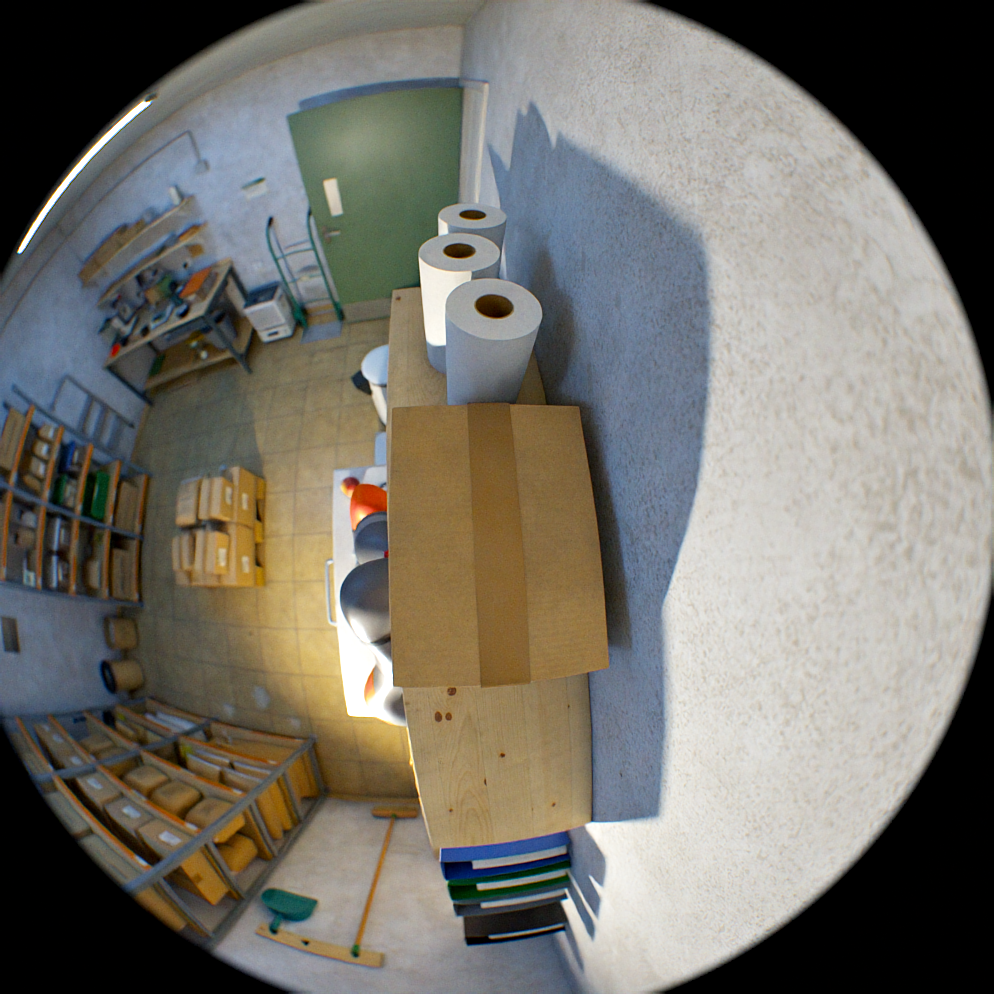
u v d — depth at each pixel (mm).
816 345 86
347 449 2269
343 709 1775
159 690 1577
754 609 149
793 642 112
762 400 136
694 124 75
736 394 157
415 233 1829
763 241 91
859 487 75
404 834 1185
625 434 310
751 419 148
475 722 403
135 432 2111
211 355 2235
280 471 2194
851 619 73
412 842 1112
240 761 1156
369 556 697
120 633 1460
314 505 2143
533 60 169
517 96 297
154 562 1896
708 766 156
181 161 603
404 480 329
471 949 317
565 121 217
